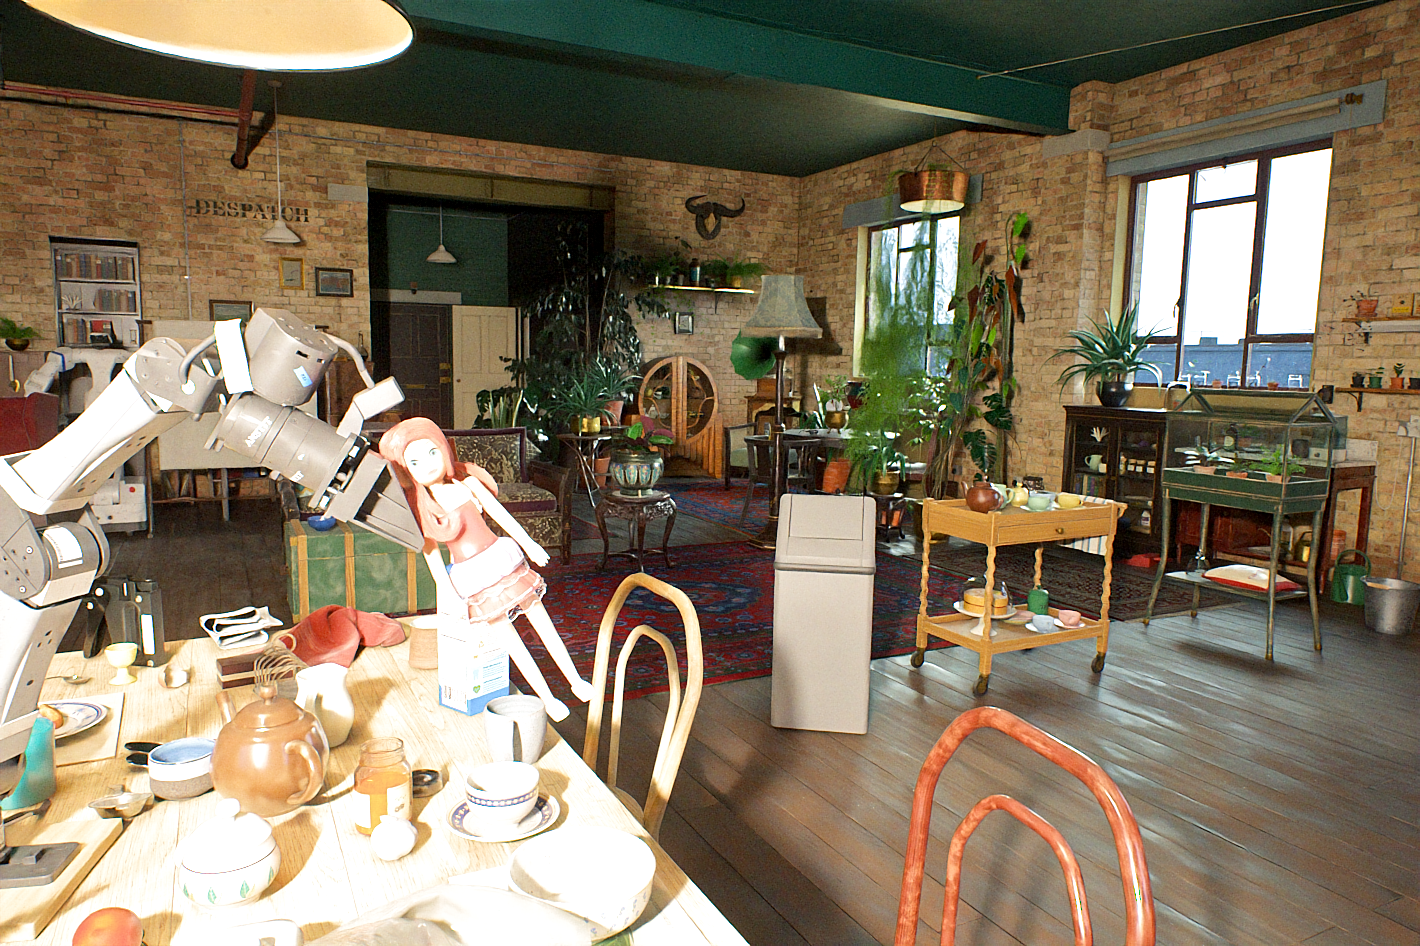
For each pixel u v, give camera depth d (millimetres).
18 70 7406
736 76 6031
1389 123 5608
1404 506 5598
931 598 5372
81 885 1018
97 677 1667
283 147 8672
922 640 4135
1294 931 2252
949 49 6553
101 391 6926
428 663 1729
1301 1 5599
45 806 1177
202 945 918
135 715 1496
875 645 4457
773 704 3418
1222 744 3369
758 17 6003
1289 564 6240
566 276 10616
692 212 10444
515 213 13512
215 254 8524
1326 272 5960
